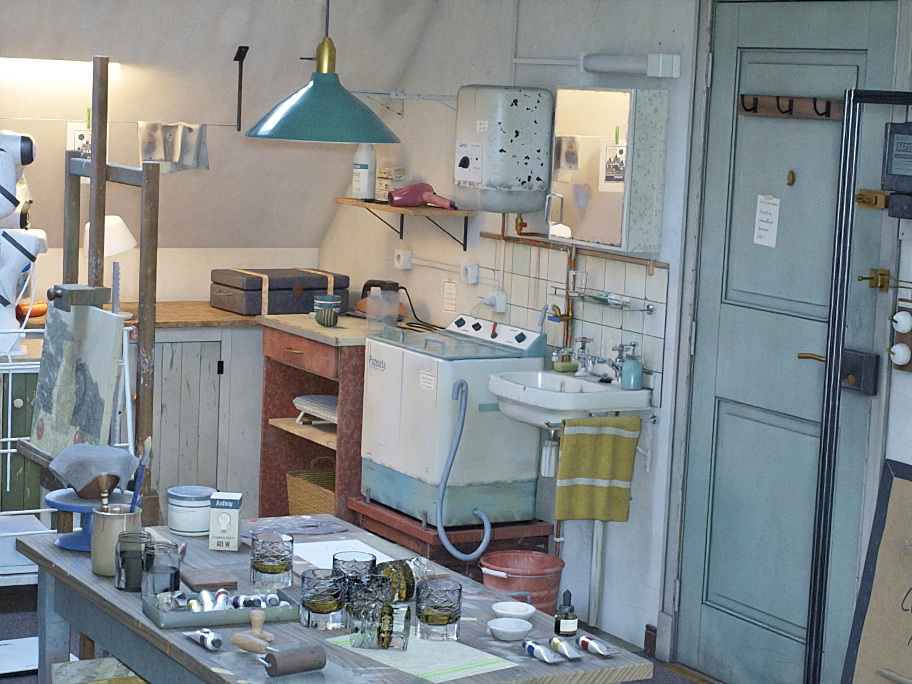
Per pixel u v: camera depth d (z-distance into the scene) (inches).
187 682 146.16
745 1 236.58
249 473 304.39
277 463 303.38
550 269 271.01
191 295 320.47
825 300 224.10
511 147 264.79
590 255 262.59
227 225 318.17
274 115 150.72
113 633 158.80
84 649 193.28
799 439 228.49
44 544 170.12
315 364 284.28
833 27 221.57
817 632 125.69
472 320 280.90
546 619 153.84
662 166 248.30
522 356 266.41
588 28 262.31
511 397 251.93
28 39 273.78
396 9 294.01
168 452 297.25
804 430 228.13
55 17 272.42
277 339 294.76
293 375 302.75
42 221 302.61
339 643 144.41
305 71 297.39
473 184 267.63
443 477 259.02
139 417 182.36
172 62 286.53
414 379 265.79
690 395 245.40
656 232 249.18
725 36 237.88
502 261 281.12
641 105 245.54
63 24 273.89
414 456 266.31
